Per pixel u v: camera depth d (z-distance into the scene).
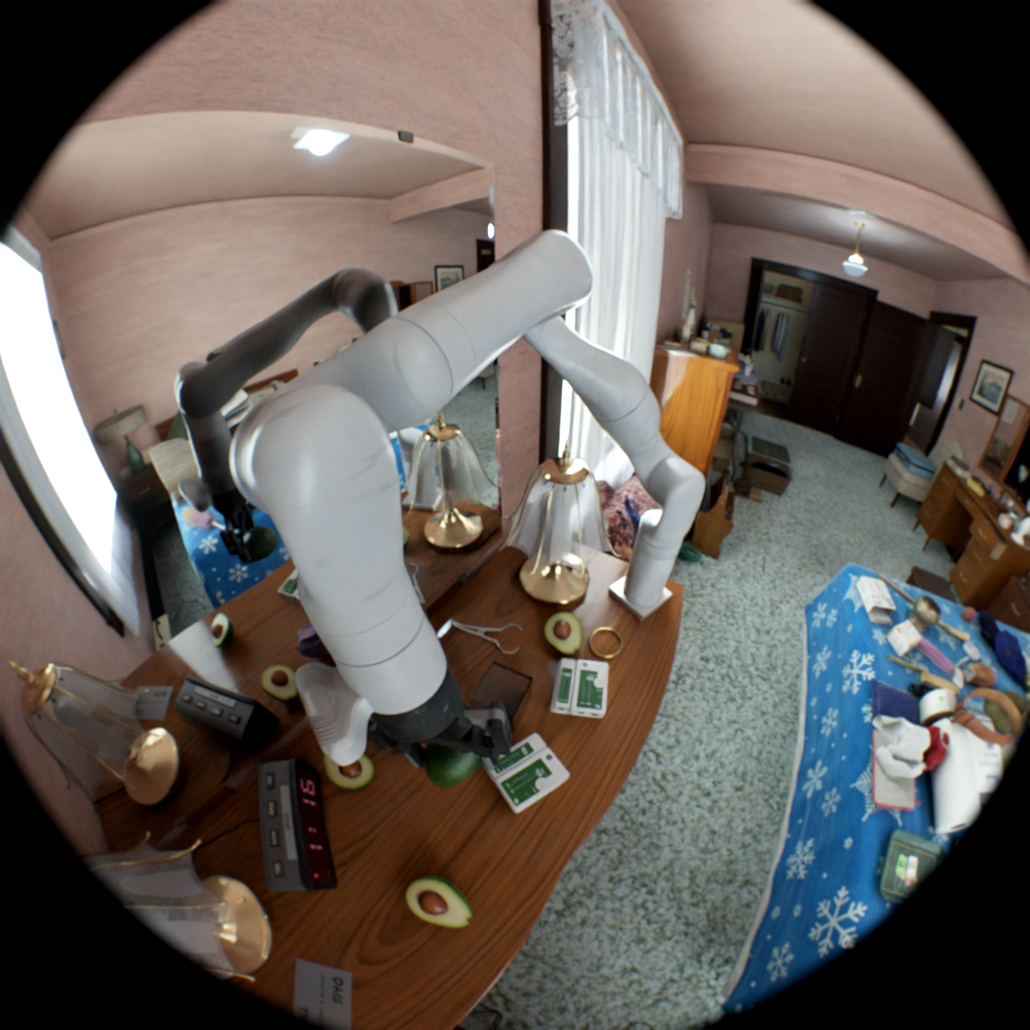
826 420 3.660
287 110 0.194
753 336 3.289
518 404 0.798
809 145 0.964
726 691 1.216
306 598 0.159
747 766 0.913
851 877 0.220
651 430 0.455
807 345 3.424
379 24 0.187
